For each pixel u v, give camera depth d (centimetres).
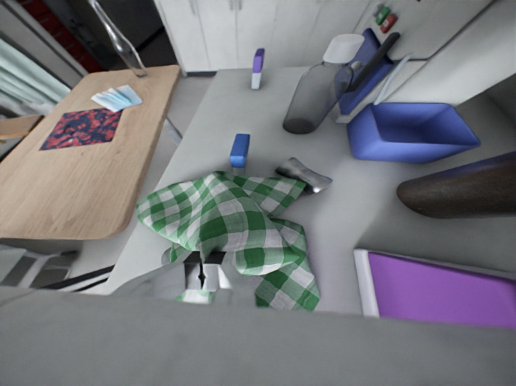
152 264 17.4
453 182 13.6
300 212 18.7
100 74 55.5
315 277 15.3
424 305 9.3
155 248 18.2
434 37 13.8
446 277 8.6
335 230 17.3
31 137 39.6
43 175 32.1
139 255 18.0
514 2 11.3
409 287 10.3
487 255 14.8
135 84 48.9
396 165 20.7
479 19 12.4
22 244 109.7
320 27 140.8
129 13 241.8
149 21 281.3
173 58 250.7
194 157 25.0
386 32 16.9
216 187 15.5
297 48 159.4
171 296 6.5
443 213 15.3
